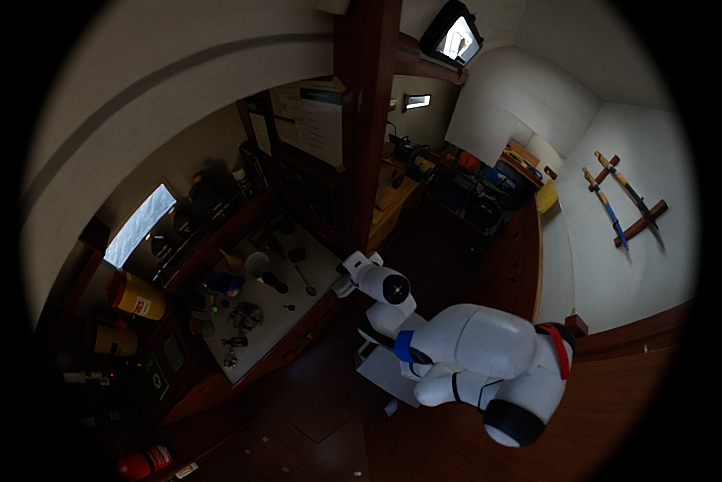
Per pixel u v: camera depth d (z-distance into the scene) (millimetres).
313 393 993
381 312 405
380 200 941
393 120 1569
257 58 119
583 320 189
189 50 51
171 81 59
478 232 1641
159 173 389
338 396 996
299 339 851
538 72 377
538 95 485
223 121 543
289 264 766
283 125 429
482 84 731
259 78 143
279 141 514
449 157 1674
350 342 1286
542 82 402
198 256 596
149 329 355
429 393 300
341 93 247
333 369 1139
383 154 1242
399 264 1712
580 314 213
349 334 1326
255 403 834
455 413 369
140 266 402
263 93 375
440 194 1818
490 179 1969
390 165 1174
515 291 701
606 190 210
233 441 492
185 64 59
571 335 95
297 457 548
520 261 809
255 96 406
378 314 403
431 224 2006
